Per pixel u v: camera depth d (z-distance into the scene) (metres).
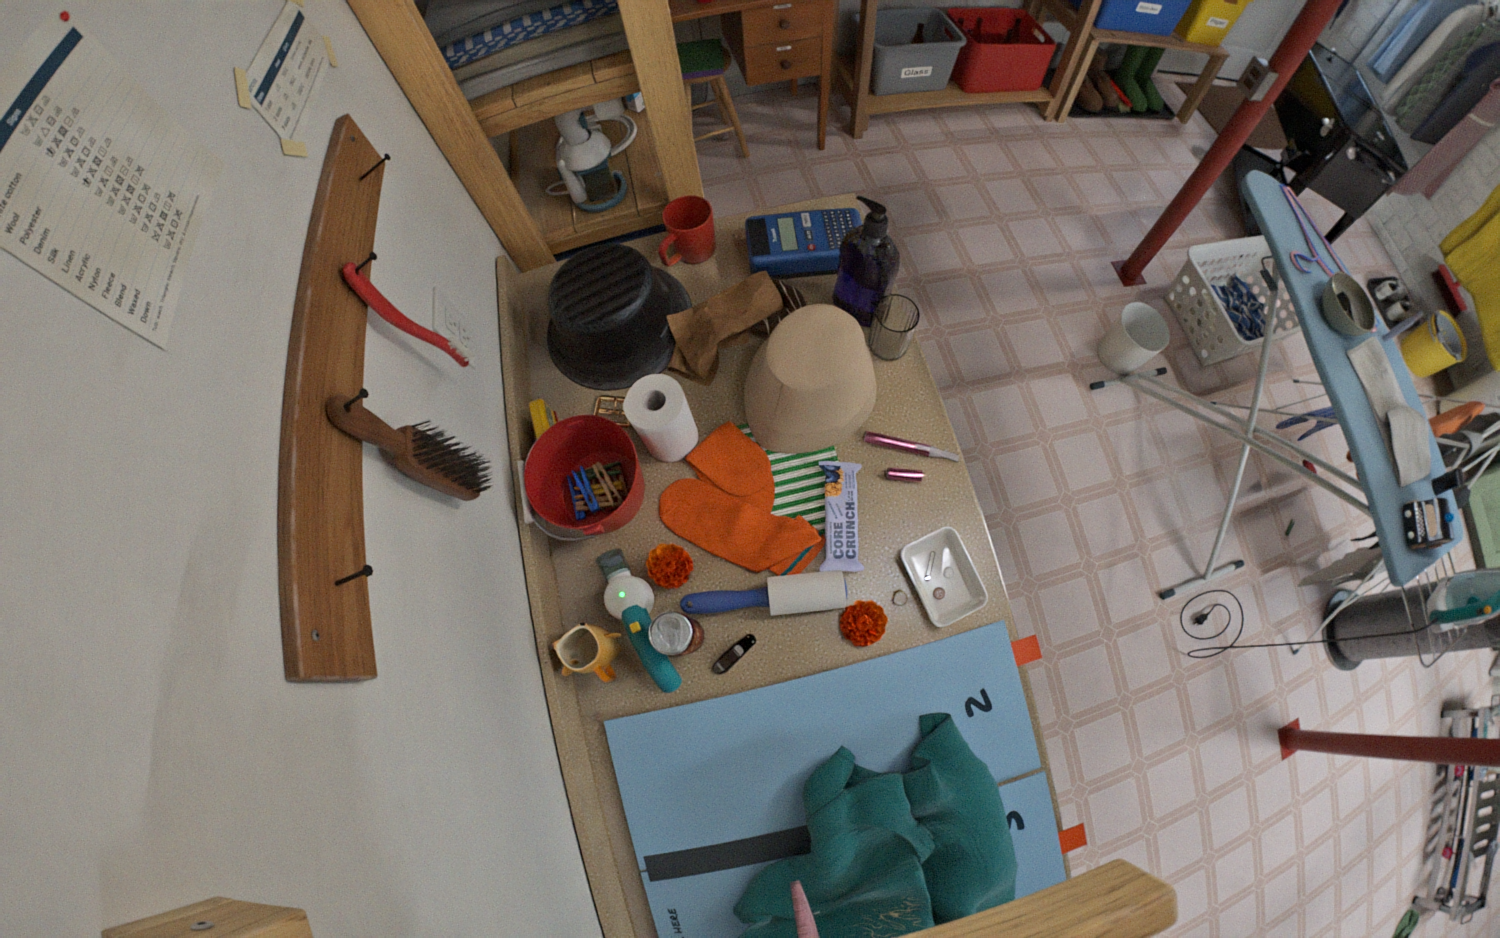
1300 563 1.543
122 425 0.215
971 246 1.954
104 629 0.183
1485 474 1.297
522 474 0.790
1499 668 1.189
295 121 0.383
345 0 0.458
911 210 2.014
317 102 0.423
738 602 0.776
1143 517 1.652
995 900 0.641
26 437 0.150
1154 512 1.652
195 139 0.262
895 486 0.833
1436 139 1.154
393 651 0.442
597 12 0.647
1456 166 1.156
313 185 0.421
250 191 0.333
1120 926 0.121
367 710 0.384
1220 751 1.427
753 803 0.731
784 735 0.752
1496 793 0.922
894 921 0.602
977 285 1.909
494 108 0.730
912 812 0.668
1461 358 1.368
